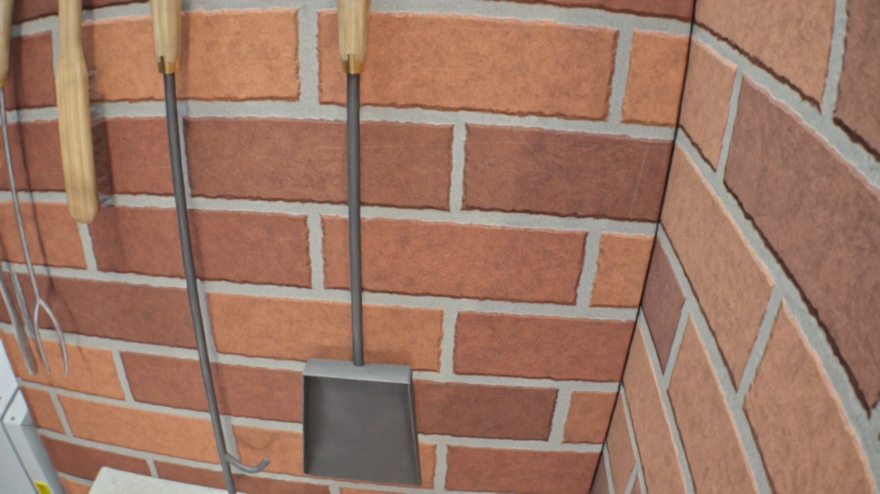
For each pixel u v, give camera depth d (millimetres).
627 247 545
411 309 589
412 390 576
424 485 708
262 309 600
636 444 549
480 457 680
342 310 595
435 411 649
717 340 390
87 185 483
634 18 450
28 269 541
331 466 639
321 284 582
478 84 484
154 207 553
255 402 661
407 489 713
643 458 523
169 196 546
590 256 552
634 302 572
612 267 556
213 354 632
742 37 359
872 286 219
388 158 519
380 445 620
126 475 734
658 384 505
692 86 458
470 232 547
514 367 616
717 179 406
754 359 332
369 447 623
